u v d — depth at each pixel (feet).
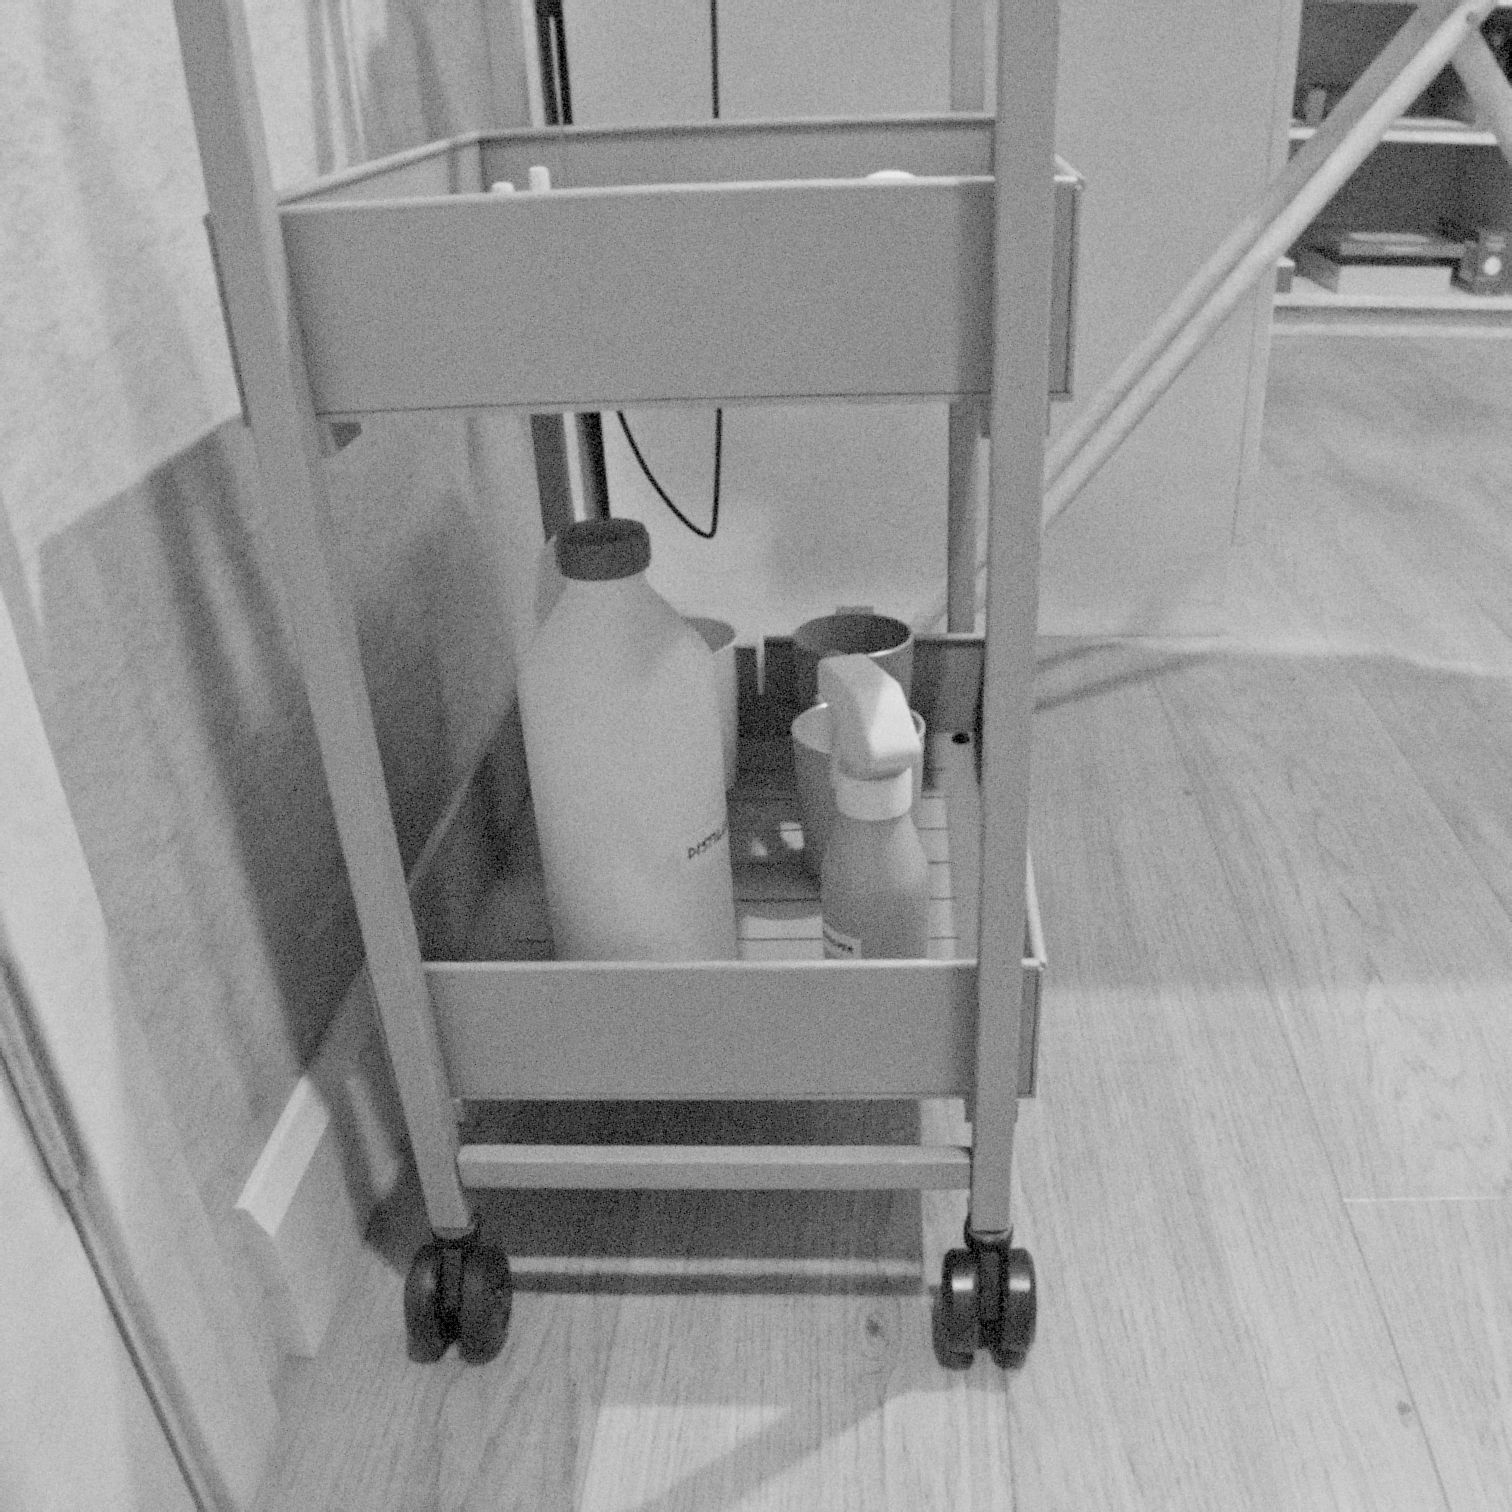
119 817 1.846
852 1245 2.547
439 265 1.604
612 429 4.538
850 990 2.119
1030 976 2.098
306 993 2.461
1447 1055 2.943
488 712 3.588
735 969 2.106
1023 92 1.440
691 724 2.142
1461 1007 3.079
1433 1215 2.562
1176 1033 3.031
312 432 1.680
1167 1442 2.179
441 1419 2.246
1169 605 4.797
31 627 1.639
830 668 2.249
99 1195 1.752
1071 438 3.810
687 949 2.315
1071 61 3.945
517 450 3.845
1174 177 4.100
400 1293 2.471
